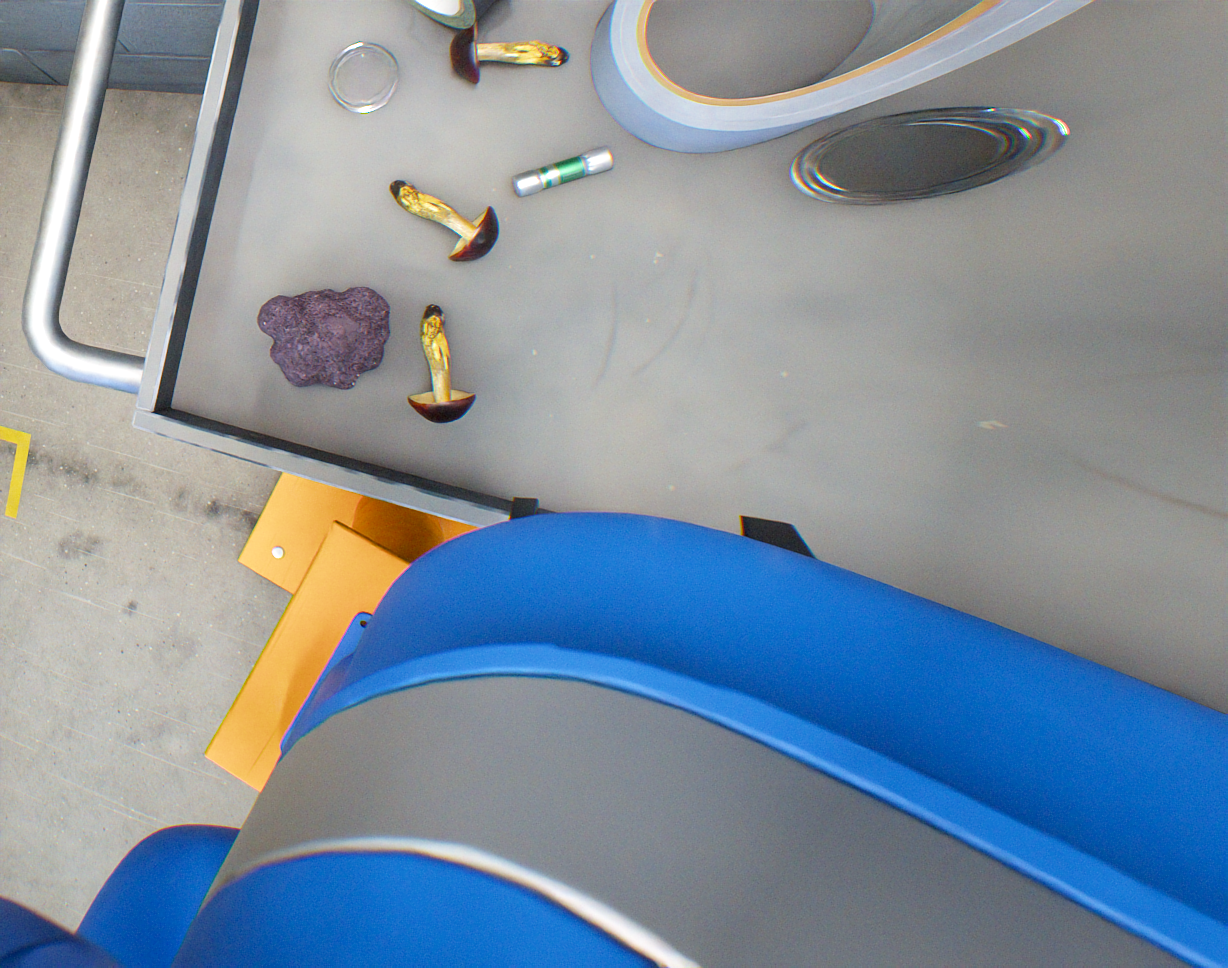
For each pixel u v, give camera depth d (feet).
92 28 1.599
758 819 0.175
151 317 4.466
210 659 4.236
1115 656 1.196
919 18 1.198
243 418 1.630
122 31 3.576
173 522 4.358
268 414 1.610
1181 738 0.269
